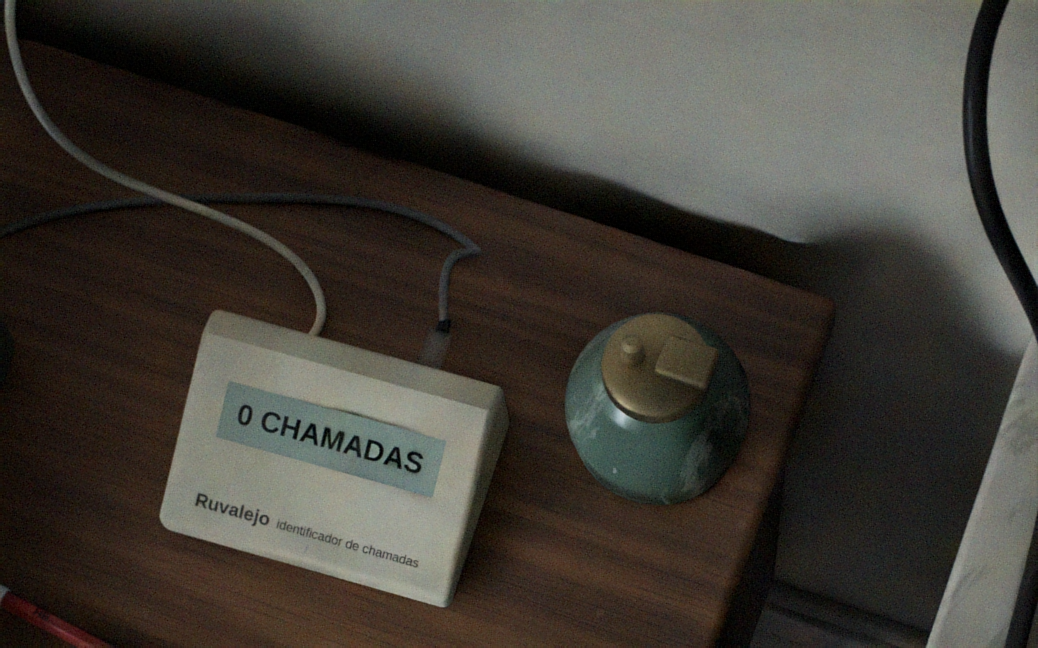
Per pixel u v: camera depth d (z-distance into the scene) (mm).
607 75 995
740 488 1044
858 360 1184
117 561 1040
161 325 1064
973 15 858
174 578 1038
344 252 1071
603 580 1035
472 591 1035
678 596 1033
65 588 1037
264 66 1099
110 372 1059
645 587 1035
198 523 1025
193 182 1079
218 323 1017
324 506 1018
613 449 1001
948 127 939
